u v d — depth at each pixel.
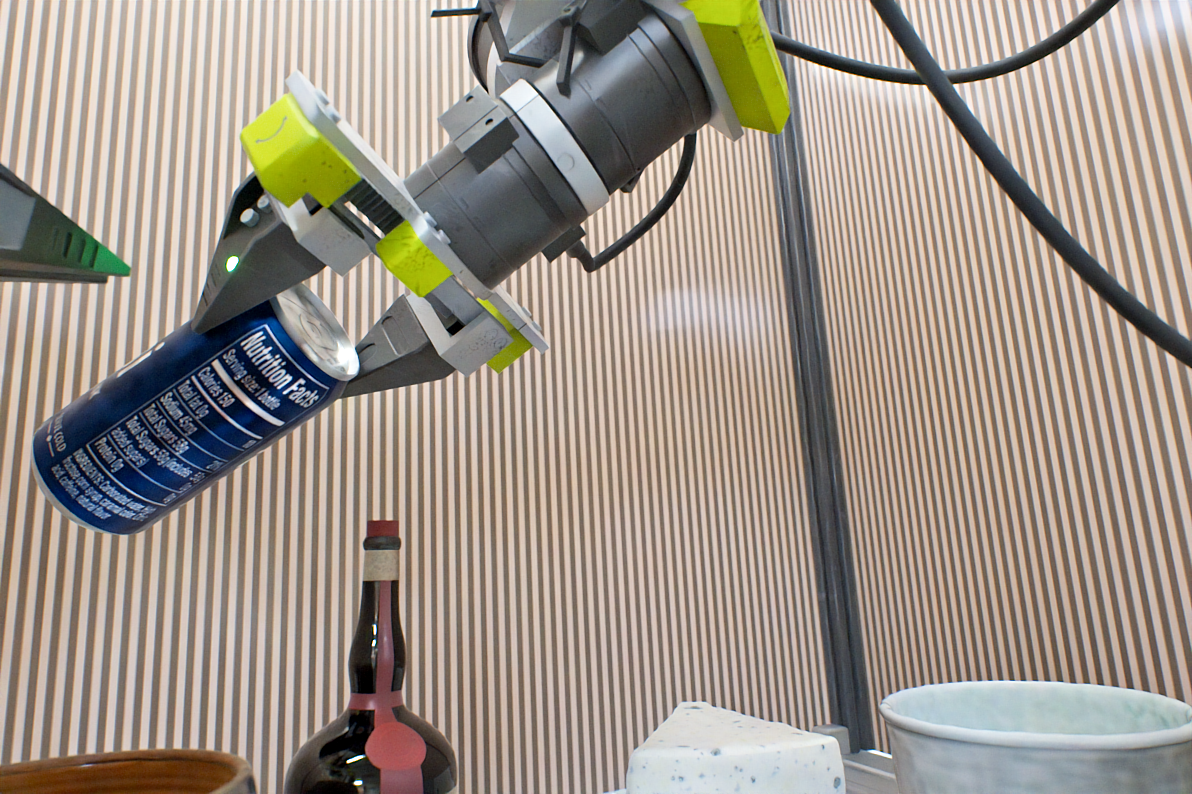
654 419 0.554
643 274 0.576
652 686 0.511
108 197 0.438
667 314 0.577
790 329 0.620
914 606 0.520
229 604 0.421
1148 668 0.384
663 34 0.270
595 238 0.565
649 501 0.538
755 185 0.639
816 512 0.586
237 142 0.474
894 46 0.554
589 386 0.538
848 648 0.563
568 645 0.493
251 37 0.491
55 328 0.414
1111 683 0.400
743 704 0.535
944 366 0.504
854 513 0.574
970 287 0.487
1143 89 0.395
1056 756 0.270
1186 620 0.369
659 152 0.298
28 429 0.400
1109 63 0.412
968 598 0.481
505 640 0.478
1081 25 0.282
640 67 0.273
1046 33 0.446
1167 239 0.382
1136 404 0.393
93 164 0.438
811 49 0.346
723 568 0.551
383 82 0.522
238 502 0.433
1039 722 0.366
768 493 0.581
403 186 0.285
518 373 0.518
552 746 0.476
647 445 0.547
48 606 0.388
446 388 0.496
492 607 0.478
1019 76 0.461
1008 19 0.469
